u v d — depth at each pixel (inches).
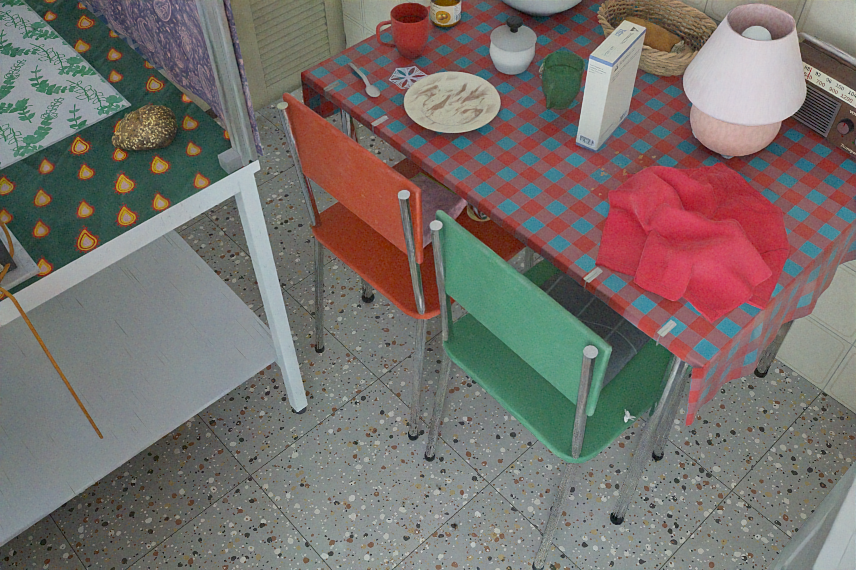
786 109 55.35
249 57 104.80
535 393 61.92
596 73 56.30
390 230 61.40
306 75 67.42
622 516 72.61
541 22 71.90
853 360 77.31
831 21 61.15
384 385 83.41
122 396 72.30
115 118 59.30
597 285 53.12
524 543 72.86
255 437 79.79
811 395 82.16
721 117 55.98
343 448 78.96
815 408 81.21
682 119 63.48
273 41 106.51
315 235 72.57
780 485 76.07
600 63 55.56
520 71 66.89
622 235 55.58
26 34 66.11
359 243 71.68
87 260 51.38
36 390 72.75
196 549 72.75
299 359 85.50
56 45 65.08
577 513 74.58
